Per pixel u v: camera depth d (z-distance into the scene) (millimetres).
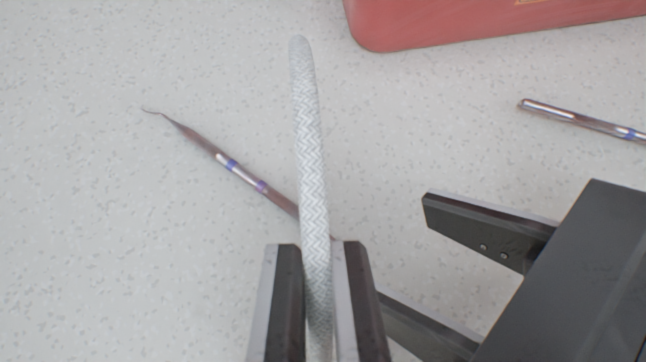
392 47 305
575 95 305
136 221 267
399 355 242
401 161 285
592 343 121
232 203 272
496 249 186
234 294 252
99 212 269
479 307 252
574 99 304
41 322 245
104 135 287
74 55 310
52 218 267
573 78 311
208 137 288
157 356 240
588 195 155
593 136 294
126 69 306
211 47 314
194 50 313
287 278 97
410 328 156
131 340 242
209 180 277
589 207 151
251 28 321
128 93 299
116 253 260
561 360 119
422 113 298
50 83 301
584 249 141
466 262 262
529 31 320
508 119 298
